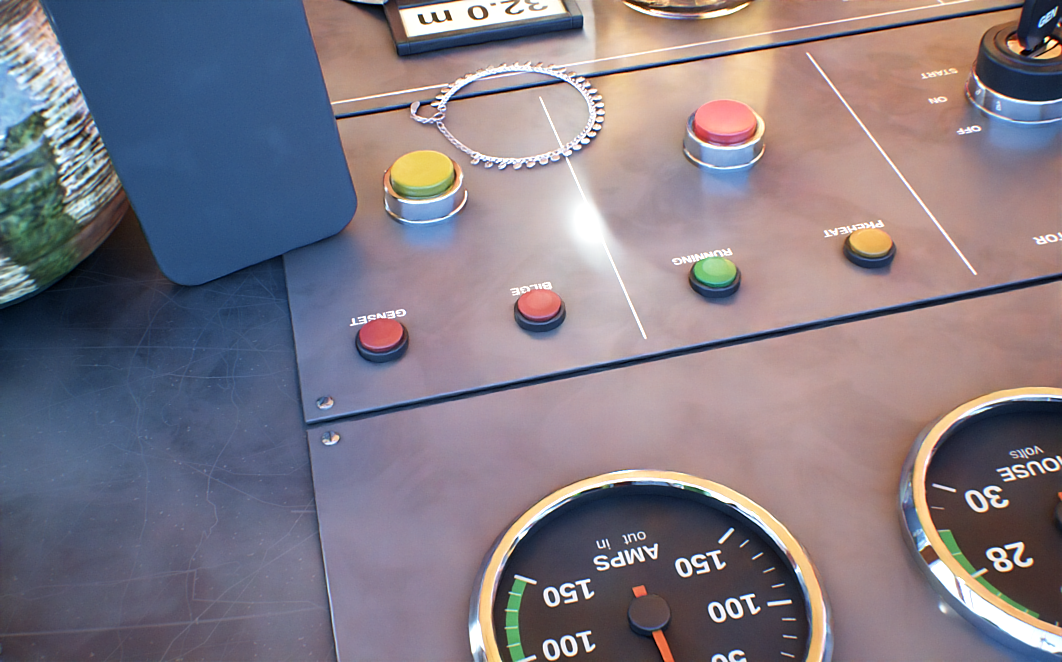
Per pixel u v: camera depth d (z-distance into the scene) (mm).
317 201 425
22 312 421
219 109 388
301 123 404
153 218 403
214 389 391
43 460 372
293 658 320
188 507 357
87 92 367
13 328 416
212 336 409
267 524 351
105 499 360
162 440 376
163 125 384
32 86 368
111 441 377
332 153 416
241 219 417
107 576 341
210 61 377
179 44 370
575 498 342
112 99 372
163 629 328
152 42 366
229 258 425
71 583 339
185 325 413
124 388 393
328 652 320
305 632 325
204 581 338
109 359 403
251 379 394
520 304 402
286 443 373
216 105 387
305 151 411
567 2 542
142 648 324
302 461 368
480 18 538
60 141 376
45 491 364
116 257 441
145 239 447
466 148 475
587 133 478
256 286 426
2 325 417
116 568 342
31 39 369
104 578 340
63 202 384
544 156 468
